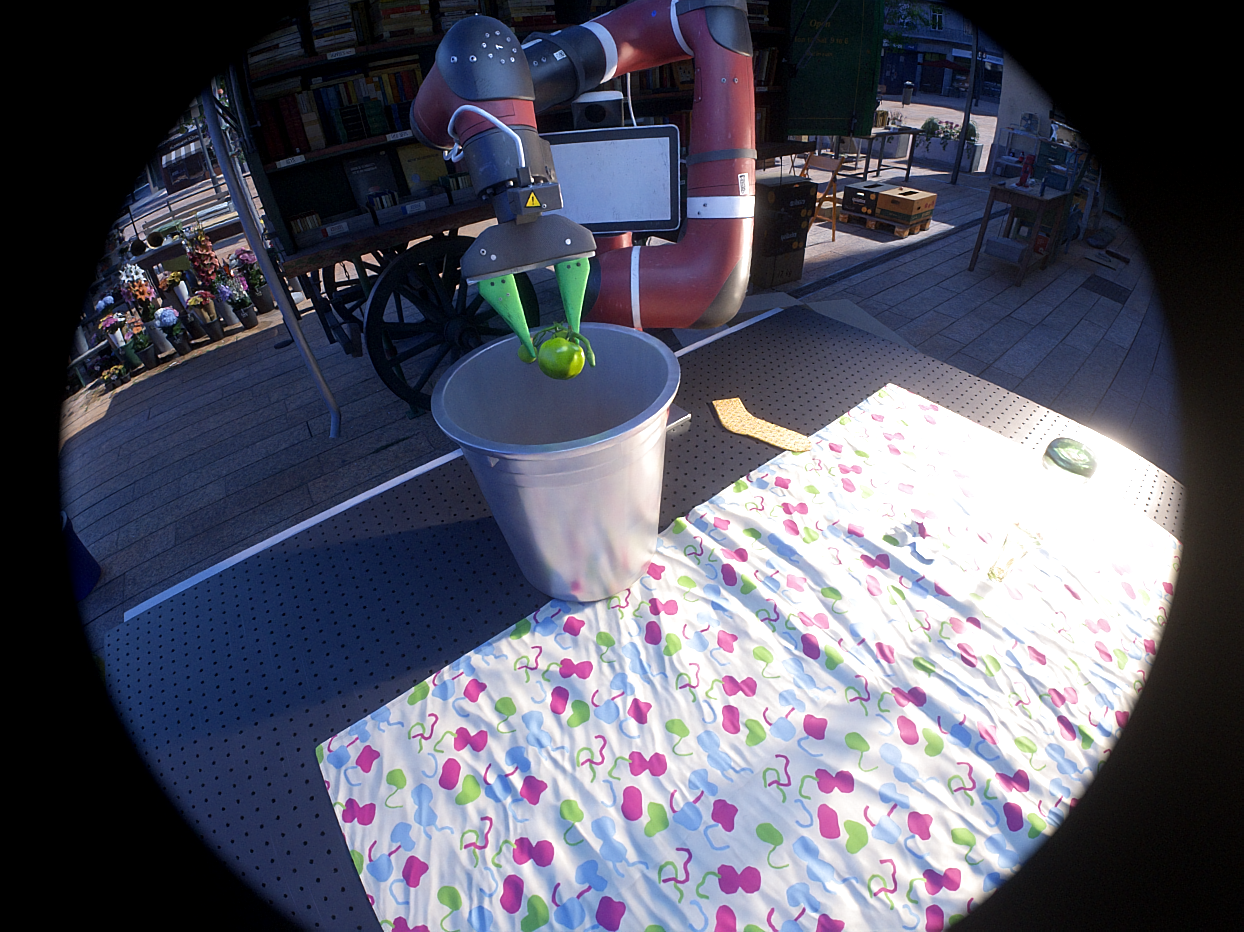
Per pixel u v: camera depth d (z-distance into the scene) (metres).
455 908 0.460
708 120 0.660
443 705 0.640
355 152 2.038
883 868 0.460
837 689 0.620
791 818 0.511
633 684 0.648
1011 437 0.975
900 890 0.439
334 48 1.601
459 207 2.140
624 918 0.450
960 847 0.460
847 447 0.983
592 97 0.684
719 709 0.615
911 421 1.034
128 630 0.738
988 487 0.869
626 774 0.563
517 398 0.761
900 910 0.423
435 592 0.784
